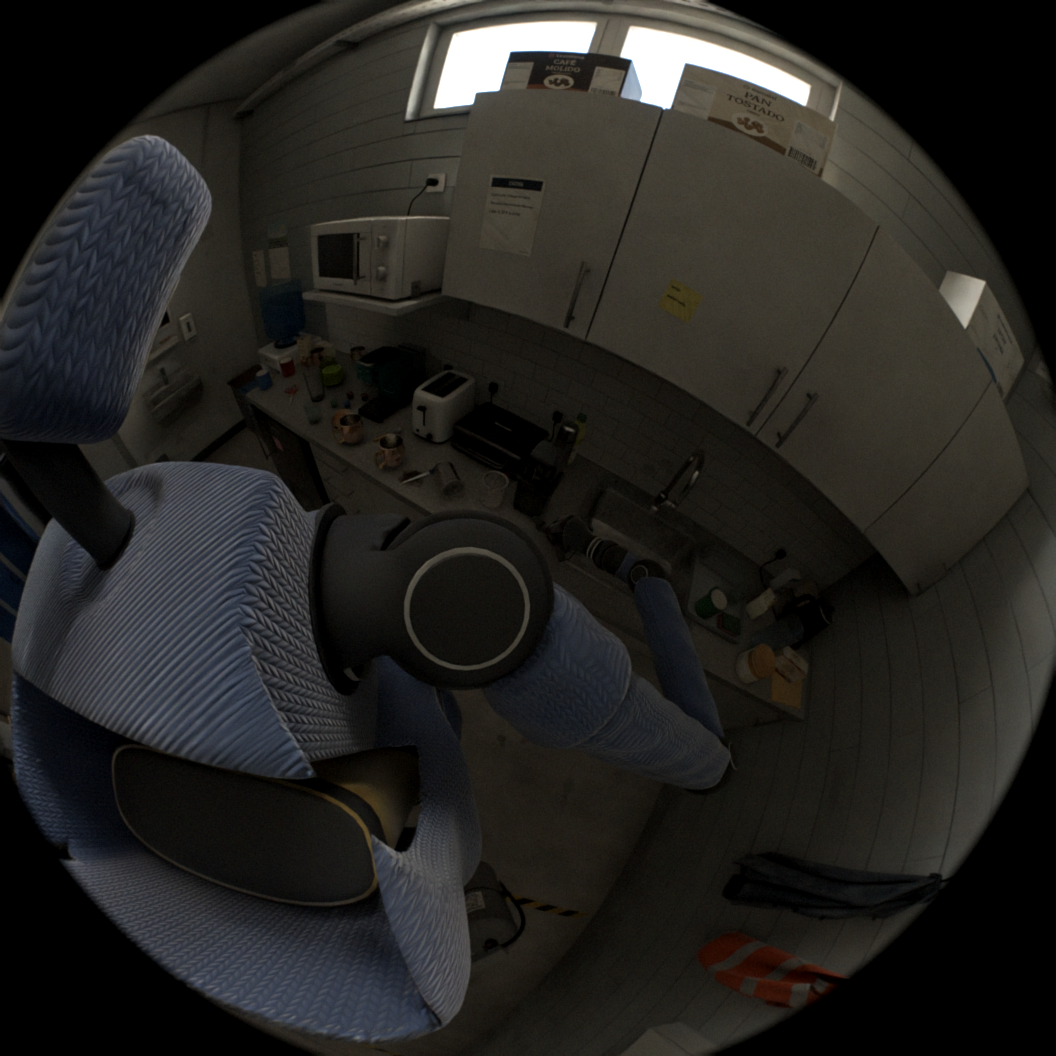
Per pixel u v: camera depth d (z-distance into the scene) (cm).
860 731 46.7
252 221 96.1
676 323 54.4
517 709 22.7
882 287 19.1
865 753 39.3
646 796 126.3
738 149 18.1
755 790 74.4
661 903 60.9
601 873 97.1
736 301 43.6
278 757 6.9
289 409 116.8
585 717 22.6
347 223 57.4
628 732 25.6
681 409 94.8
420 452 113.8
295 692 12.3
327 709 16.0
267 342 182.2
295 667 13.0
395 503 116.4
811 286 31.1
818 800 44.7
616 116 23.1
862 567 80.2
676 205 35.1
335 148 56.3
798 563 102.8
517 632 21.0
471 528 20.9
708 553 106.5
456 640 19.9
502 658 21.1
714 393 60.5
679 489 116.3
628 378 97.4
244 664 8.1
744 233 32.2
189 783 10.2
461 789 27.0
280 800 12.7
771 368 48.5
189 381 139.1
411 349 116.9
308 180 71.5
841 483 52.0
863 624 68.9
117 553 8.4
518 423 114.7
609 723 24.3
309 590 16.6
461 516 21.7
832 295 29.1
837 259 23.0
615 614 90.7
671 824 100.5
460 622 19.9
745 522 107.9
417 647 19.5
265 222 95.9
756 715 95.7
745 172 21.6
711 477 105.0
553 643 23.0
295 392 124.5
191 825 7.9
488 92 23.6
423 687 38.1
